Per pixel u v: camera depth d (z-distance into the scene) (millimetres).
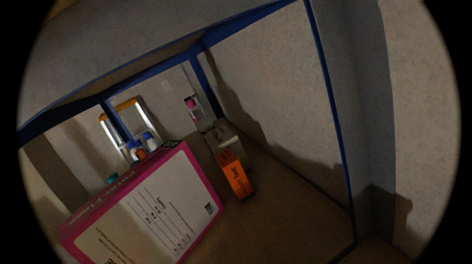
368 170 229
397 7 122
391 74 155
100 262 263
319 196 385
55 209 1496
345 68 176
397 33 133
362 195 239
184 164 384
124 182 321
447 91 116
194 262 360
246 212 425
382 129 185
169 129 2107
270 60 334
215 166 648
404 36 129
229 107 835
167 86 1984
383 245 254
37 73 95
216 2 121
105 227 275
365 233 272
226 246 368
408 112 156
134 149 796
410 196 192
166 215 352
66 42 98
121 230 292
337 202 363
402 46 135
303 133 356
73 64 102
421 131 152
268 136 549
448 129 126
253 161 586
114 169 2004
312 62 242
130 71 659
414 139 162
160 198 345
